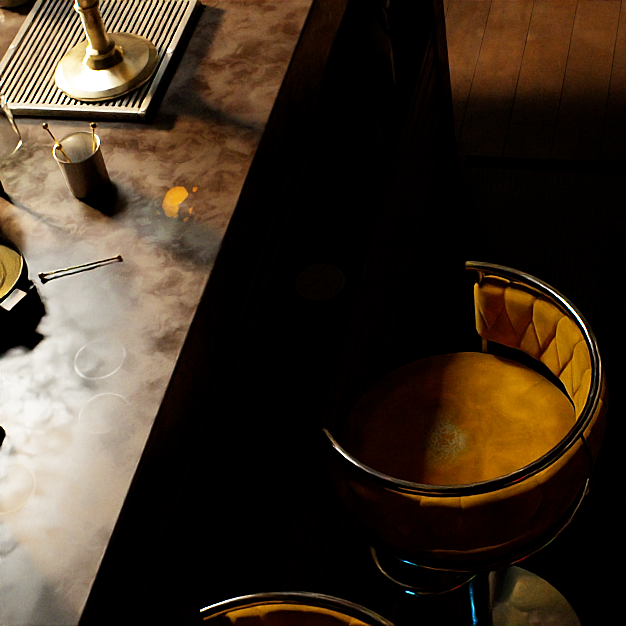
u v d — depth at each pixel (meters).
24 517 1.508
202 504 2.277
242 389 2.430
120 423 1.577
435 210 3.277
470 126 3.460
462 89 3.561
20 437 1.585
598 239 3.129
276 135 1.934
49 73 2.023
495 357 2.118
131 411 1.586
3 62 2.058
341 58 2.944
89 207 1.834
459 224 3.228
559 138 3.381
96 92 1.955
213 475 2.314
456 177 3.343
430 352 2.980
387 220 2.744
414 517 1.799
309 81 2.077
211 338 1.730
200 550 2.218
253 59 1.998
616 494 2.676
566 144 3.363
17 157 1.928
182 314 1.677
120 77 1.964
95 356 1.652
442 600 2.549
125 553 1.506
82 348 1.664
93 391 1.615
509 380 2.071
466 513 1.778
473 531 1.811
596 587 2.548
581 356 1.911
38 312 1.717
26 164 1.915
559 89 3.503
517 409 2.032
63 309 1.714
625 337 2.928
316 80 2.115
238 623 1.530
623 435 2.760
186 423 1.664
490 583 2.561
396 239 2.846
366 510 1.844
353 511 1.891
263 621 1.531
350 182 2.749
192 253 1.746
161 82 1.975
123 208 1.823
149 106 1.939
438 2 3.051
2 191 1.876
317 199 2.730
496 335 2.079
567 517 1.950
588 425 1.826
